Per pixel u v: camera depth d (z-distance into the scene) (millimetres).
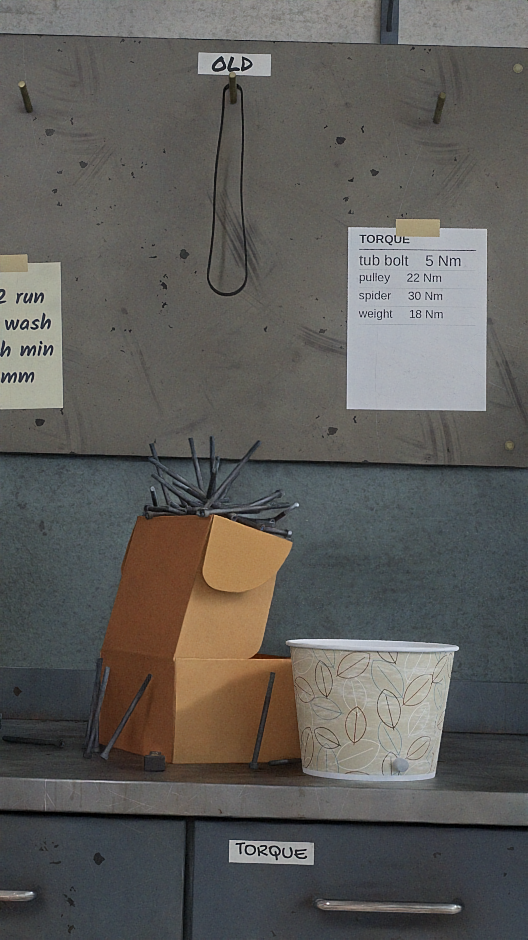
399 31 2709
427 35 2709
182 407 2670
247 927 1960
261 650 2669
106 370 2673
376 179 2683
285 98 2690
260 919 1960
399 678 2001
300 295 2676
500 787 1980
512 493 2678
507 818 1942
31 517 2680
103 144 2688
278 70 2692
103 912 1962
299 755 2175
